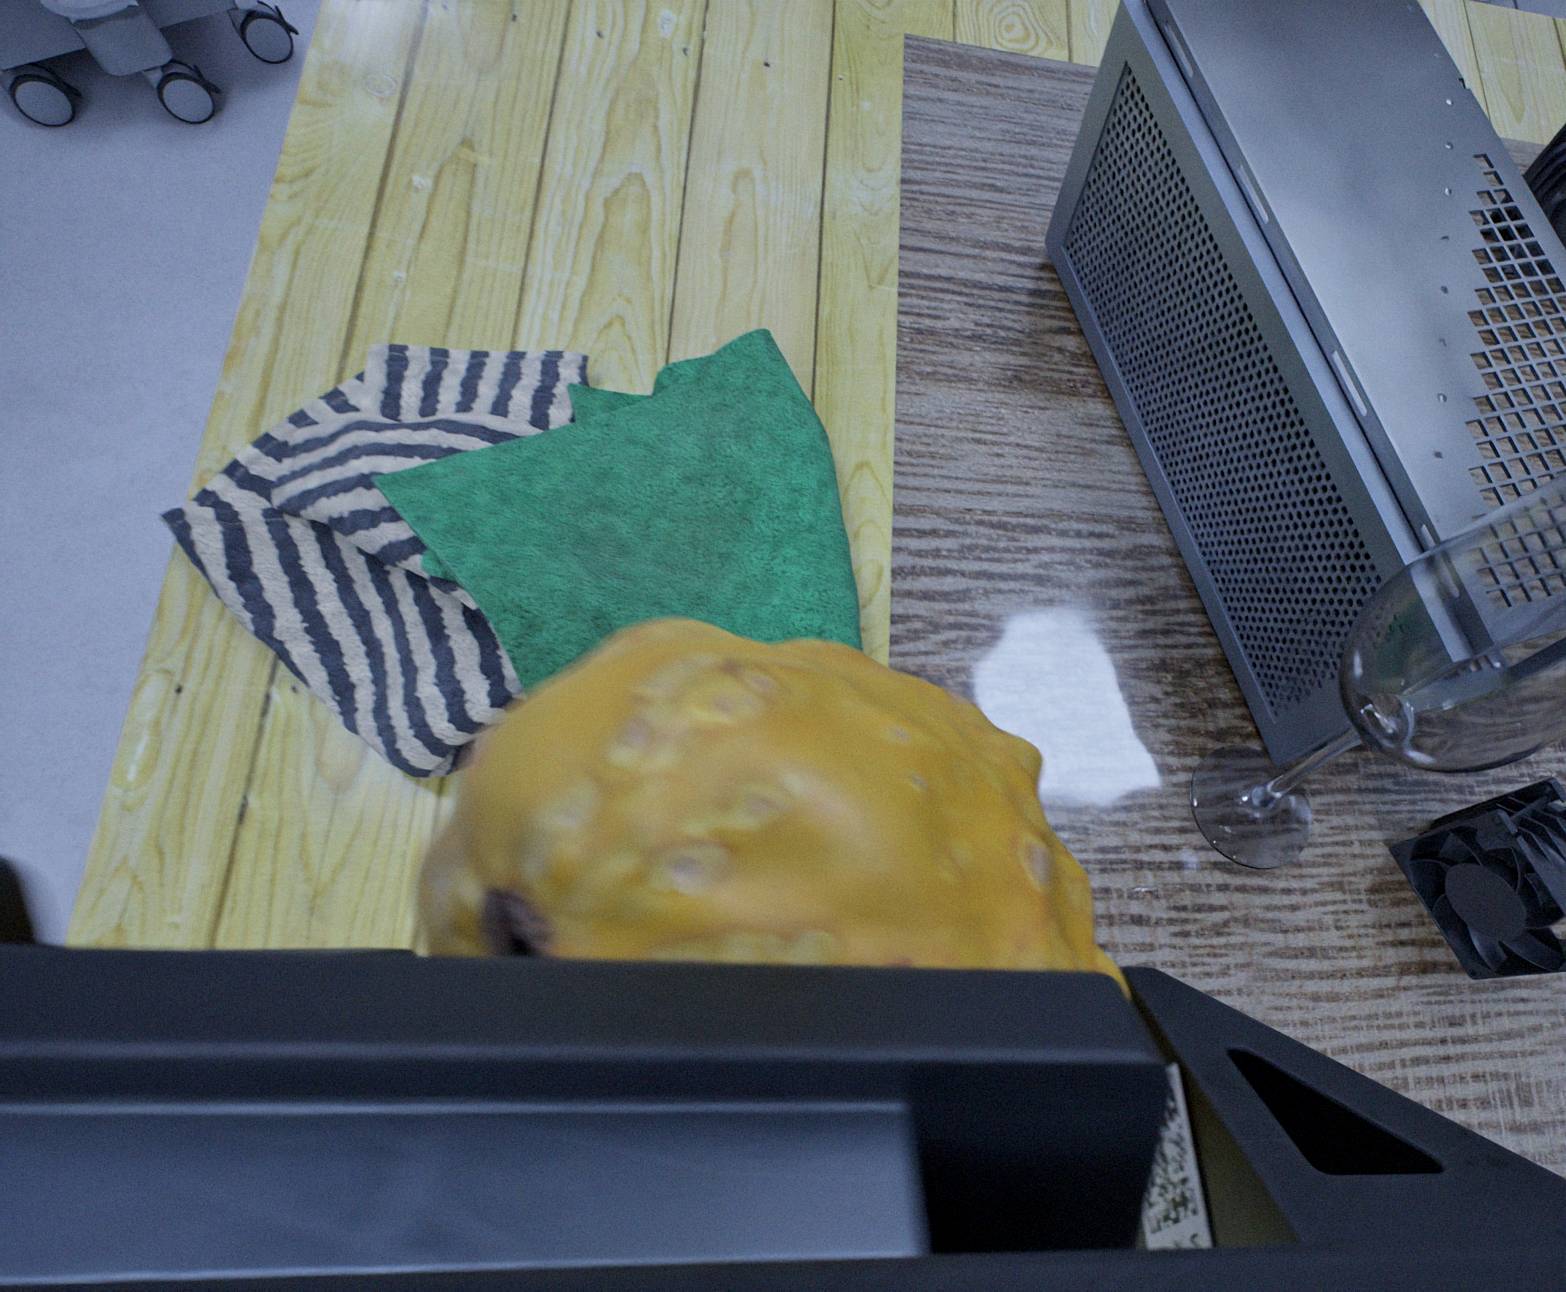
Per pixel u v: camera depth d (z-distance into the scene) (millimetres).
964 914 68
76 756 1150
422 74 506
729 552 431
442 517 377
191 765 388
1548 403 390
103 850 374
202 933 371
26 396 1266
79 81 1416
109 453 1263
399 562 381
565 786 63
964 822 73
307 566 411
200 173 1406
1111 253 477
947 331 515
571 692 68
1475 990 455
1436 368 383
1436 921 461
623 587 391
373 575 407
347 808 393
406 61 507
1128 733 463
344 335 455
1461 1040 447
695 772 62
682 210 509
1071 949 83
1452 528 359
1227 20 421
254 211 1403
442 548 366
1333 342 365
